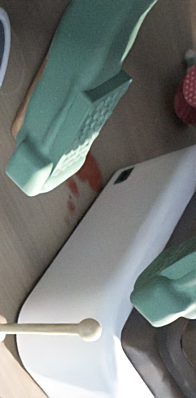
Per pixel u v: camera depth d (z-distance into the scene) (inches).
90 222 13.68
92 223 13.52
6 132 12.34
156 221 11.48
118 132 16.48
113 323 9.77
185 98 18.15
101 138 15.69
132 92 17.26
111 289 10.06
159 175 13.21
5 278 12.00
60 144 5.03
